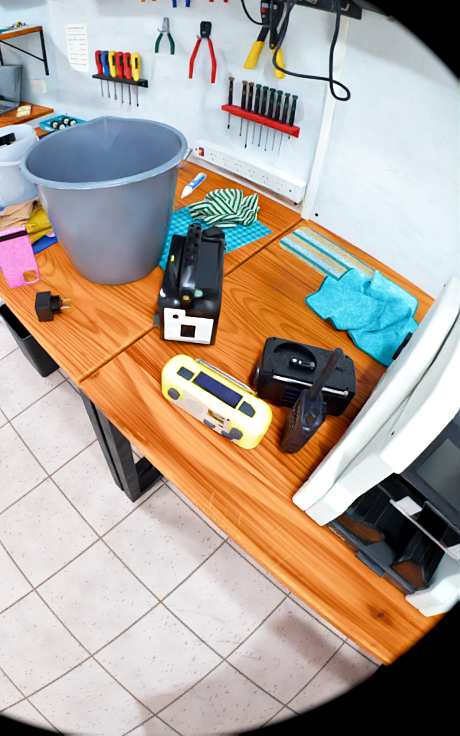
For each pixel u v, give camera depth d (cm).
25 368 159.4
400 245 75.2
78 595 102.5
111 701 78.4
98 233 62.7
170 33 84.6
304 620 92.8
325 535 45.8
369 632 35.2
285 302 74.0
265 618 95.2
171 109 105.0
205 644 91.2
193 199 98.8
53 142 68.8
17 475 129.3
